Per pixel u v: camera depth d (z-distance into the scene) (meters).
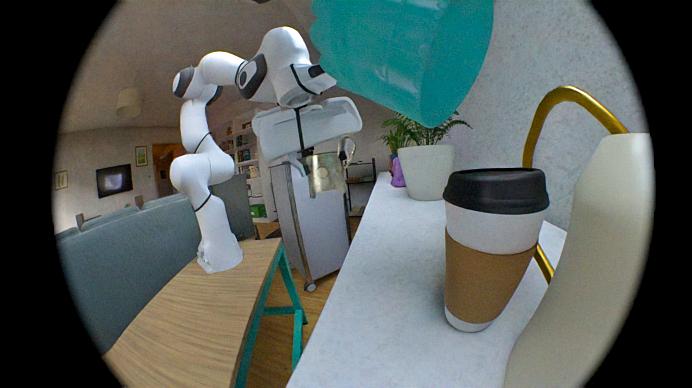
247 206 1.802
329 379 0.060
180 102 1.815
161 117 1.861
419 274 0.157
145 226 0.483
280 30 0.222
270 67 0.250
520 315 0.065
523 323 0.057
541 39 0.087
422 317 0.102
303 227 1.007
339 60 0.131
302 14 0.969
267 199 2.710
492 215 0.056
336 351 0.082
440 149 0.374
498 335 0.061
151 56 0.546
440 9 0.053
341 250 1.202
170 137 2.520
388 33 0.081
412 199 0.464
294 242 1.067
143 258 0.424
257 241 0.669
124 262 0.278
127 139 1.283
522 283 0.093
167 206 0.677
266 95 0.310
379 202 0.473
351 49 0.111
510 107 0.260
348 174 2.622
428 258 0.182
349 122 0.322
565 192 0.136
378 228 0.295
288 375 0.428
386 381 0.056
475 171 0.098
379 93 0.141
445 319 0.094
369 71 0.119
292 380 0.057
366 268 0.183
